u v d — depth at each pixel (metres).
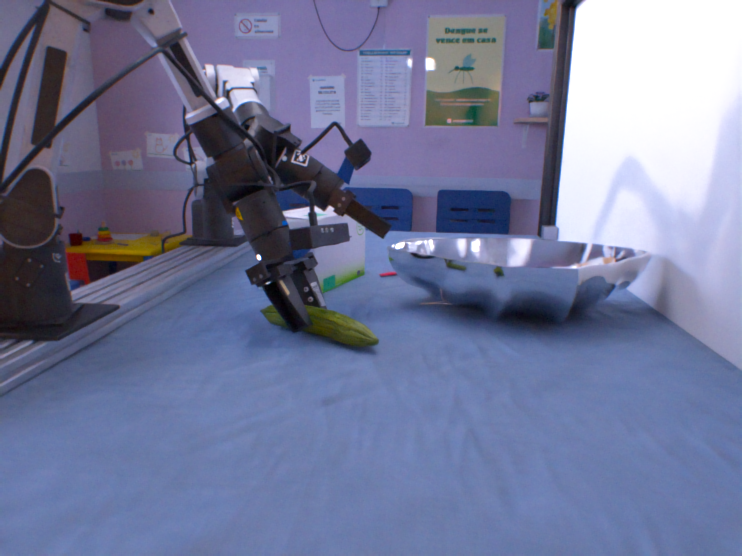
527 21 3.102
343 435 0.481
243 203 0.717
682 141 0.805
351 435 0.482
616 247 0.883
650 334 0.757
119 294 0.823
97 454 0.447
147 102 3.488
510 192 3.313
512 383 0.593
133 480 0.413
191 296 0.913
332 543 0.350
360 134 3.362
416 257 0.804
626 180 1.022
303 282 0.757
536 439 0.479
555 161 1.521
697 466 0.442
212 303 0.874
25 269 0.631
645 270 0.919
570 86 1.453
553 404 0.546
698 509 0.389
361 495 0.399
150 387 0.570
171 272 0.947
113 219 3.698
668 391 0.579
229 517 0.373
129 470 0.425
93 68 3.483
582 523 0.373
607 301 0.919
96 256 3.116
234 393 0.559
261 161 0.737
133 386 0.572
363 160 0.761
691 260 0.764
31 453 0.447
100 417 0.507
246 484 0.410
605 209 1.134
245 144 0.794
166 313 0.819
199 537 0.354
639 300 0.928
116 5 0.603
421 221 3.434
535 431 0.493
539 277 0.721
